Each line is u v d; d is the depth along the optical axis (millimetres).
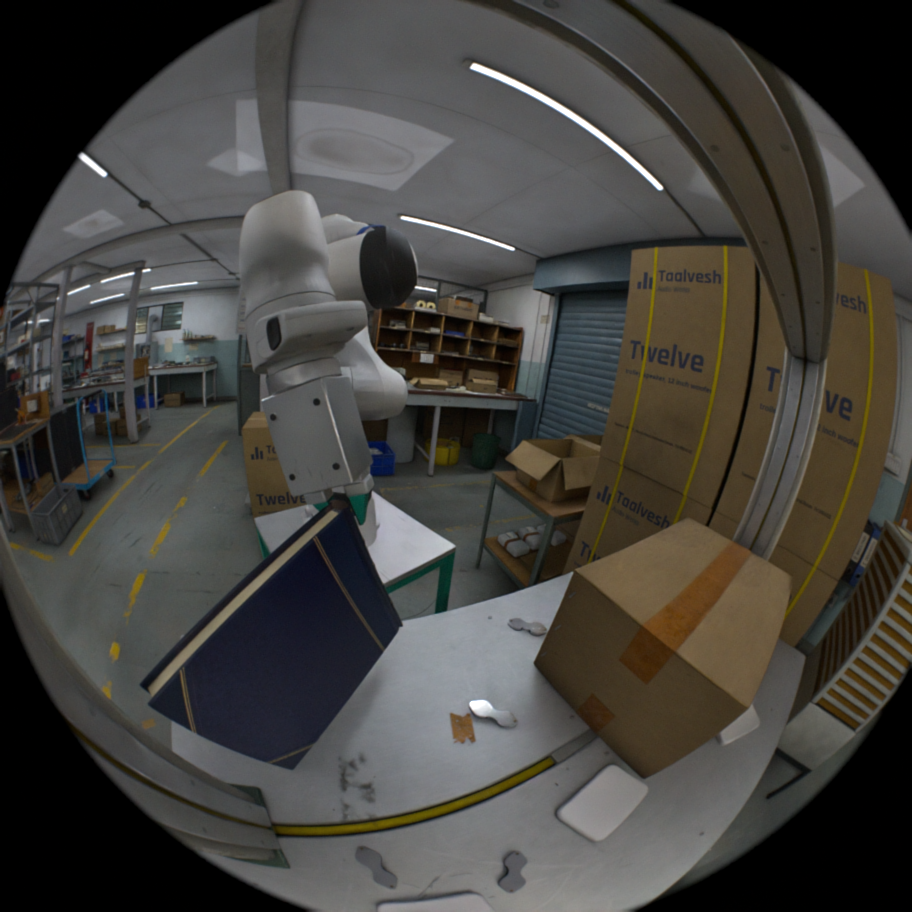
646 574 329
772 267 137
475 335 3497
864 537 499
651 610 265
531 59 369
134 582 808
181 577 1032
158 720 310
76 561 571
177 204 936
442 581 731
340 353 585
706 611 253
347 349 577
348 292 279
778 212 78
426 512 2298
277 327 163
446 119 794
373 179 1360
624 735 225
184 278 2866
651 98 54
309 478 233
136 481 1599
